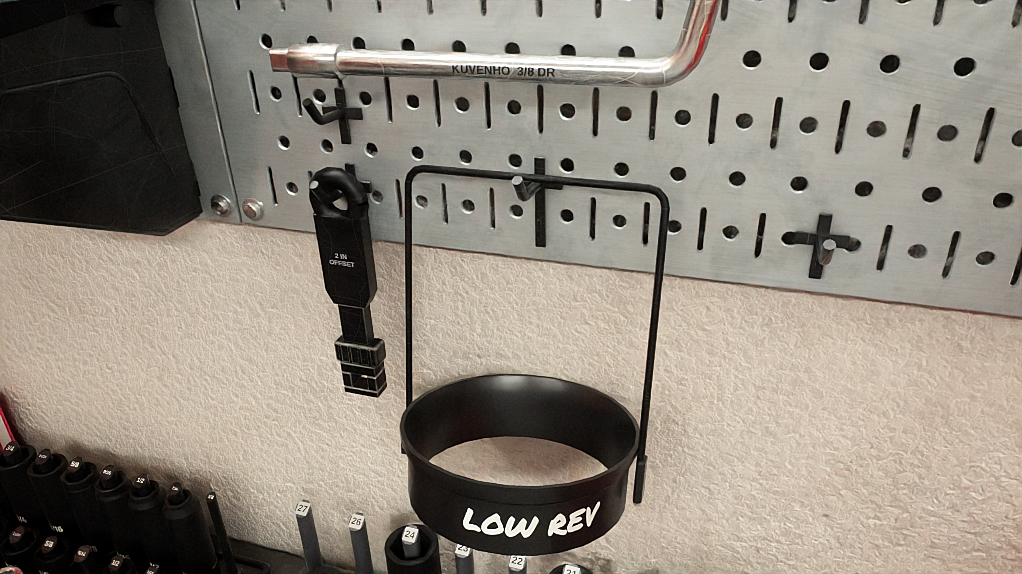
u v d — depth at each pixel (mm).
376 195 411
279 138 393
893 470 389
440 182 373
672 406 414
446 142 362
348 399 492
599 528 347
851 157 307
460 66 303
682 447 425
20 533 543
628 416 388
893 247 318
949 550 401
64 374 579
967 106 285
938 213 306
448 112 354
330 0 367
